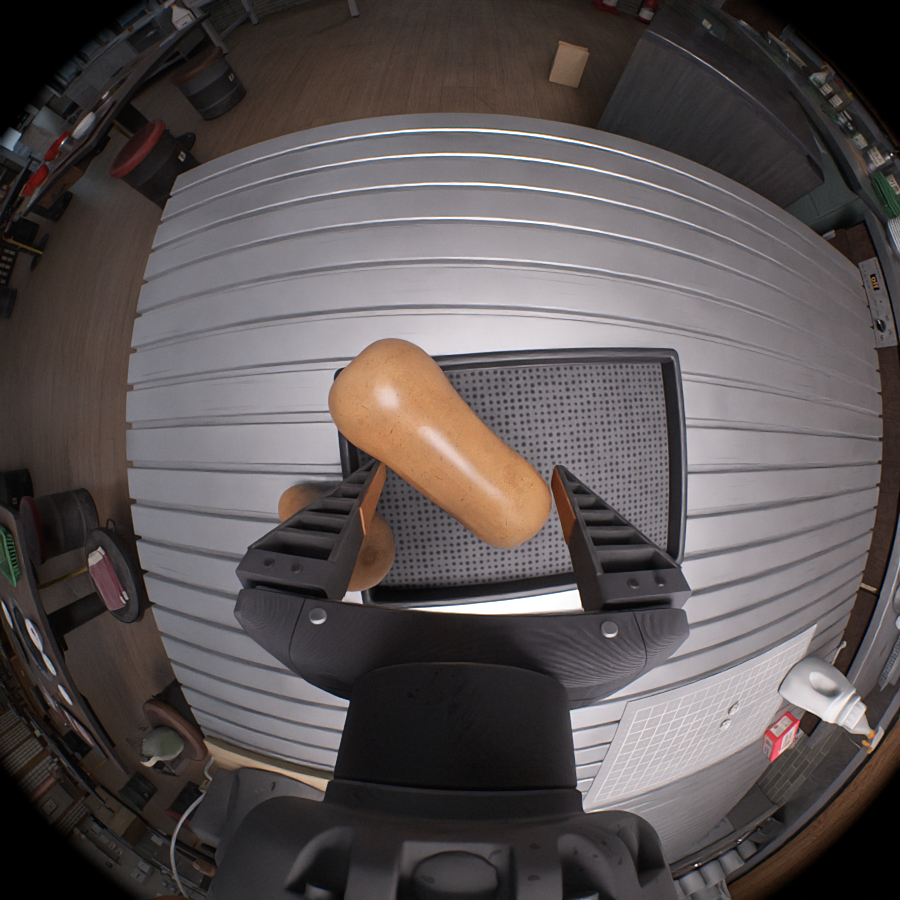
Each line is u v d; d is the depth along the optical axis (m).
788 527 0.303
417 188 0.288
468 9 0.907
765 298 0.284
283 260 0.287
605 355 0.258
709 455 0.297
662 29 0.206
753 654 0.318
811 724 0.369
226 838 0.172
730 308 0.287
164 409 0.297
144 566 0.309
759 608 0.310
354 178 0.281
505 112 1.006
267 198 0.281
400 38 0.948
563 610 0.320
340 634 0.088
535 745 0.051
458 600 0.271
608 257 0.286
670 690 0.314
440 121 0.275
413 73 0.983
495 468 0.162
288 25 0.894
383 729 0.055
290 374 0.294
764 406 0.293
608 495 0.284
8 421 1.099
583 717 0.318
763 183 0.407
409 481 0.170
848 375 0.288
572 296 0.289
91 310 1.059
